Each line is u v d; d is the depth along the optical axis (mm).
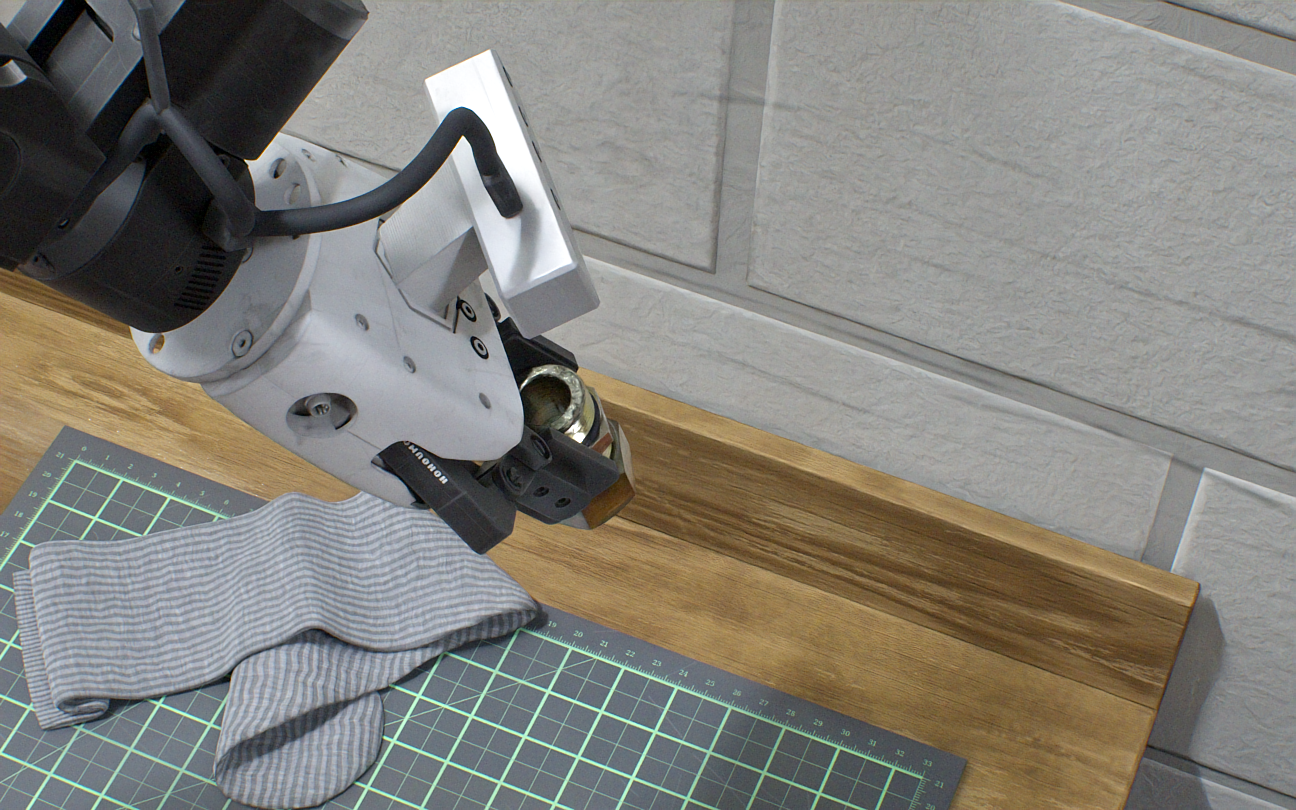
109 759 1123
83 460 1226
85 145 674
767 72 1010
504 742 1135
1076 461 1094
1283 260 969
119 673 1142
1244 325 1001
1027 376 1070
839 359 1109
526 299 761
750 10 990
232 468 1231
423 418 783
